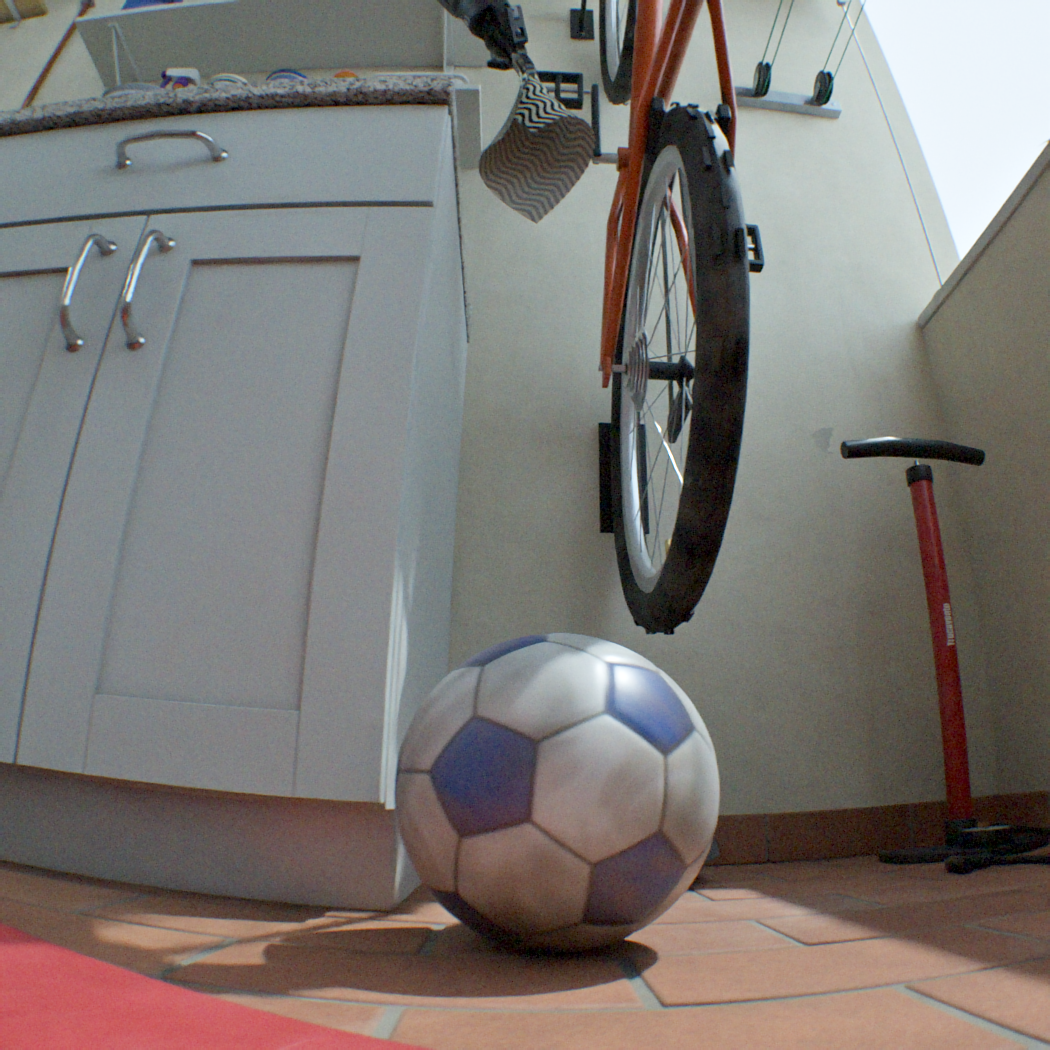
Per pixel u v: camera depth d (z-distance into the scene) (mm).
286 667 608
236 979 332
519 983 371
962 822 921
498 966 411
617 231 1069
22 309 726
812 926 512
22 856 585
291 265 756
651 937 505
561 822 397
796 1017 291
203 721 580
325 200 780
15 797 604
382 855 614
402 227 769
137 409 679
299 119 829
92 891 516
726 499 683
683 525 708
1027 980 294
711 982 366
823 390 1356
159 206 773
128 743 568
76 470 653
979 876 681
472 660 494
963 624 1205
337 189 787
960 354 1282
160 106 818
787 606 1204
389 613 622
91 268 739
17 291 735
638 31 1064
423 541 811
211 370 706
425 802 429
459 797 414
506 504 1244
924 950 392
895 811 1082
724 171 664
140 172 793
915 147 1634
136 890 556
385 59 1612
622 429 1218
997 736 1122
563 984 370
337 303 740
